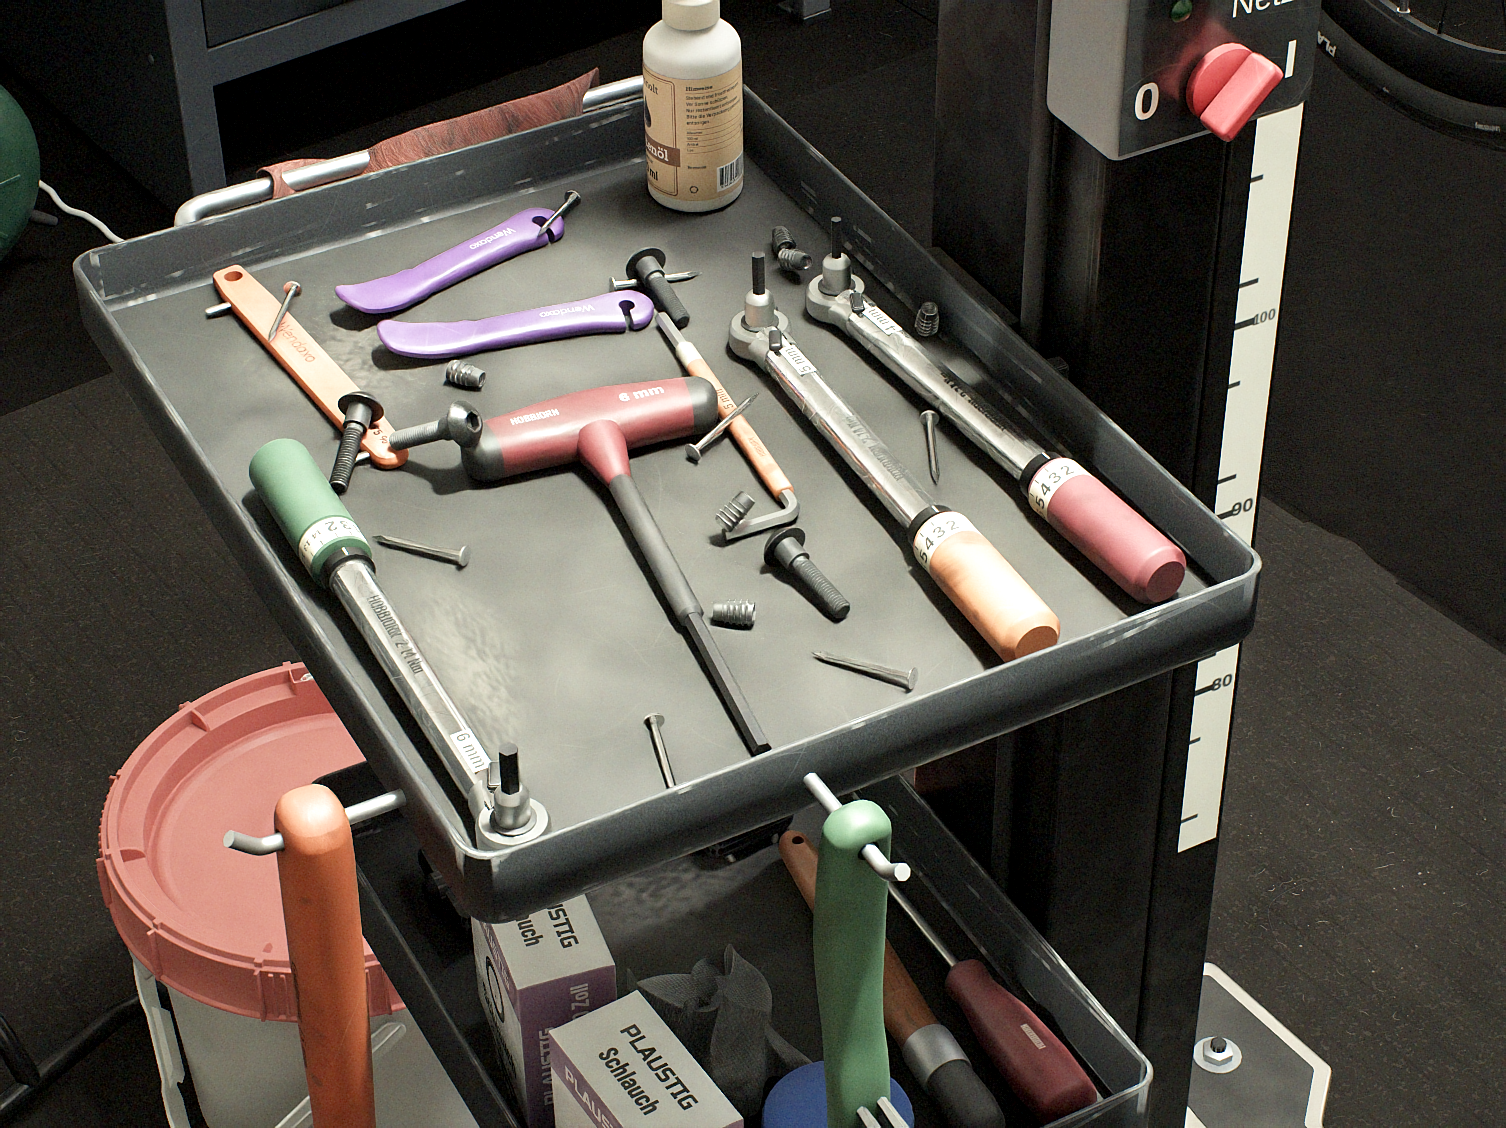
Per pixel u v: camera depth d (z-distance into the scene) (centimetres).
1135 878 140.1
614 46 347.1
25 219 300.0
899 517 113.1
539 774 103.7
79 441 285.8
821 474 117.3
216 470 117.9
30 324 302.6
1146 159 114.2
